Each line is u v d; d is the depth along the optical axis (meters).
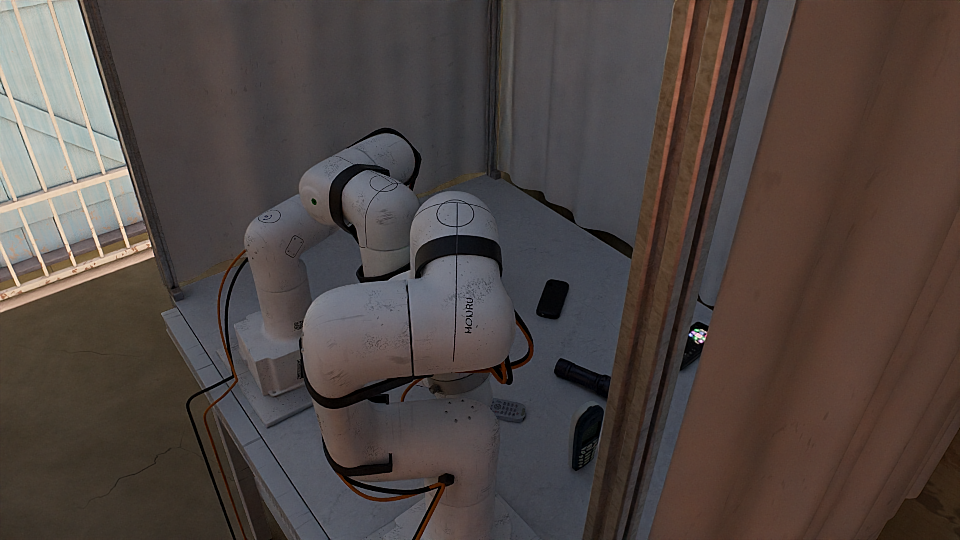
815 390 0.384
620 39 1.277
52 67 2.522
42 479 1.954
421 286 0.561
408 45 1.429
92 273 2.746
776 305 0.249
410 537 0.825
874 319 0.354
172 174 1.242
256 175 1.335
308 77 1.311
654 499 0.969
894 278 0.338
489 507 0.776
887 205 0.310
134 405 2.191
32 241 2.550
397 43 1.414
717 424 0.279
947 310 0.485
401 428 0.697
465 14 1.483
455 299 0.552
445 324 0.545
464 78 1.567
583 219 1.515
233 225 1.378
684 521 0.318
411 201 0.817
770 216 0.218
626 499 0.320
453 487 0.732
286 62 1.282
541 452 1.034
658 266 0.254
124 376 2.293
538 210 1.581
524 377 1.159
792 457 0.420
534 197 1.719
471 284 0.560
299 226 1.018
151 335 2.457
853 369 0.376
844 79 0.198
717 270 1.269
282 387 1.104
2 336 2.439
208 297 1.318
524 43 1.470
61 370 2.309
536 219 1.551
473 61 1.554
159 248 1.255
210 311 1.285
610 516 0.333
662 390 0.289
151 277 2.730
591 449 0.996
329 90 1.357
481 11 1.496
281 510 0.966
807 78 0.190
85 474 1.973
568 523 0.938
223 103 1.236
